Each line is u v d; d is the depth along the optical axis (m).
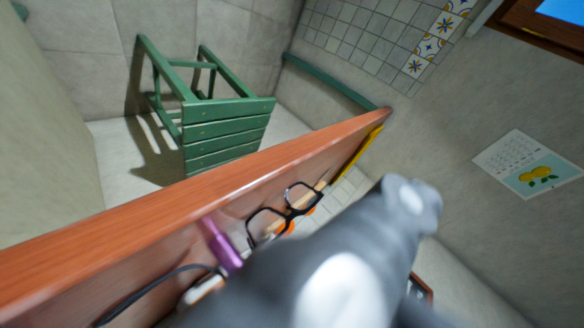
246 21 0.780
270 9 0.816
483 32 0.499
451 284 0.644
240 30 0.795
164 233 0.093
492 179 0.612
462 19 0.520
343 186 0.889
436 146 0.736
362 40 0.799
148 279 0.116
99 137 0.540
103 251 0.071
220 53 0.812
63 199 0.233
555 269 0.529
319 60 1.015
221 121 0.414
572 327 0.527
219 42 0.765
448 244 0.813
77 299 0.068
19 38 0.253
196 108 0.331
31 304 0.050
